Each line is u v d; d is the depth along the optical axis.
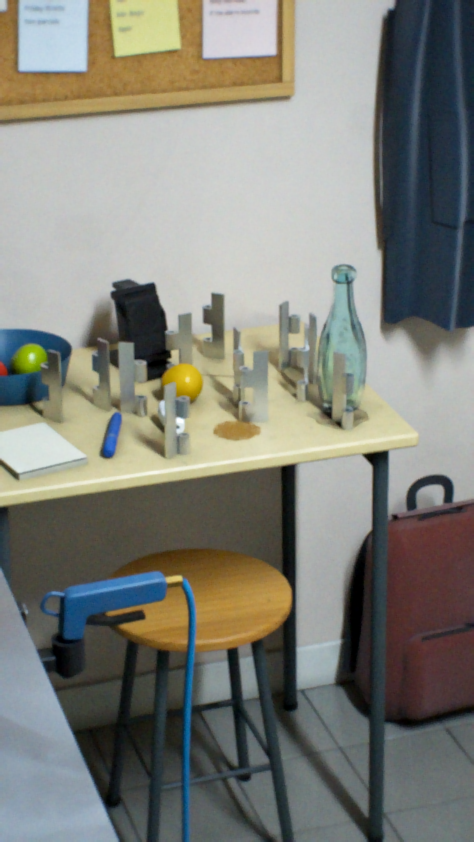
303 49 2.900
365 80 2.954
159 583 1.920
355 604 3.316
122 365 2.683
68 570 3.135
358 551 3.309
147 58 2.814
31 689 1.714
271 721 2.823
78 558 3.132
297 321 2.843
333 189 3.012
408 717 3.217
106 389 2.705
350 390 2.623
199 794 3.079
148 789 3.093
